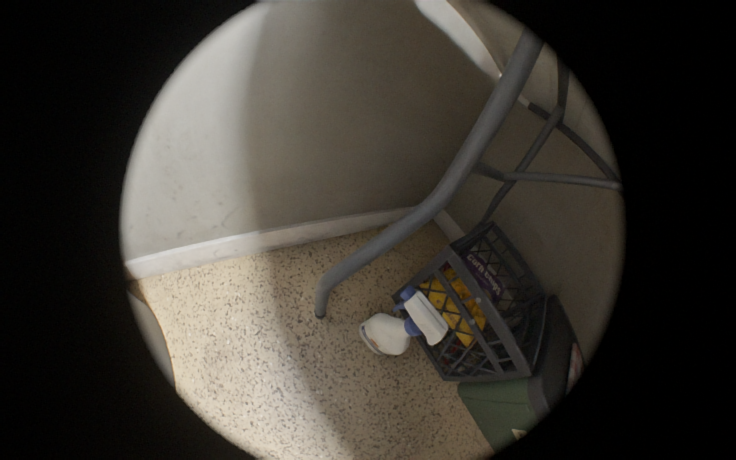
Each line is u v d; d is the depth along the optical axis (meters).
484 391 0.217
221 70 0.095
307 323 0.350
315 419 0.192
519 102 0.319
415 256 0.622
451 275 0.376
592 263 0.218
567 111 0.154
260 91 0.160
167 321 0.162
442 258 0.296
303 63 0.158
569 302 0.288
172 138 0.108
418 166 0.499
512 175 0.214
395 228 0.192
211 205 0.244
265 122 0.205
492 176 0.202
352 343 0.352
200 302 0.253
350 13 0.108
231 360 0.211
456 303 0.279
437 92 0.298
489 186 0.562
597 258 0.200
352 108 0.265
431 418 0.237
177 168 0.145
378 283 0.495
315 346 0.318
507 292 0.530
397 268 0.557
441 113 0.358
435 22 0.141
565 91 0.093
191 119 0.115
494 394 0.188
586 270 0.238
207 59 0.067
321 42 0.139
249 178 0.264
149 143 0.074
